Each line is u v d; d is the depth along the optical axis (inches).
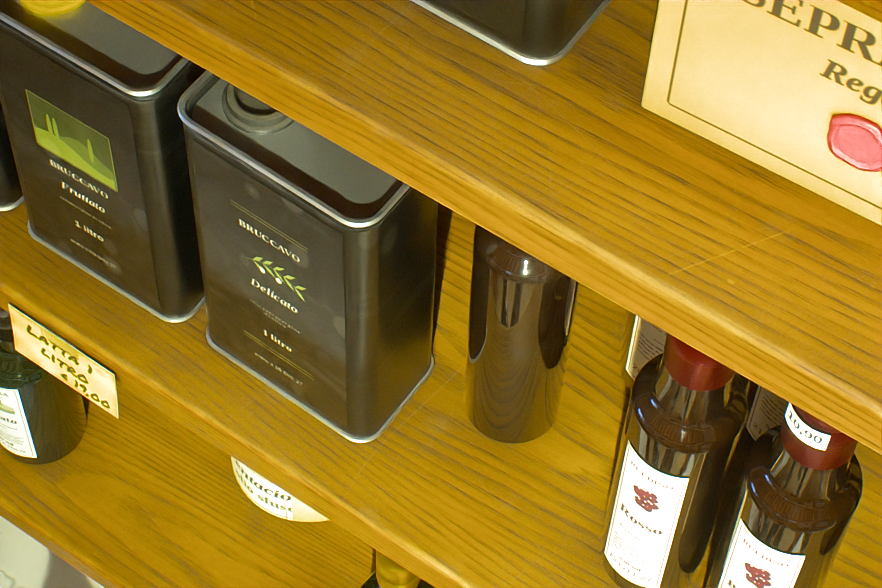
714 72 27.31
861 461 39.55
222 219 36.57
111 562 51.56
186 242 39.38
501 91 28.89
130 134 36.32
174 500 52.62
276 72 29.11
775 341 26.54
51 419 51.47
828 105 26.48
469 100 28.79
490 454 39.53
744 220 27.65
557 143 28.37
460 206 28.56
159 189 37.52
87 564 51.62
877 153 26.49
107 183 38.32
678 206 27.77
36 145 39.06
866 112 26.16
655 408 33.19
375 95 28.82
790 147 27.52
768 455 32.54
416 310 37.91
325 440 39.65
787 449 31.57
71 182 39.27
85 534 52.01
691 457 33.21
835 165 27.25
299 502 51.43
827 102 26.45
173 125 36.47
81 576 71.48
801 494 32.05
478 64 29.17
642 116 28.67
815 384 26.37
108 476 52.99
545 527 38.63
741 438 39.81
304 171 34.54
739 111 27.59
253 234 36.19
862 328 26.67
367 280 35.08
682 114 28.33
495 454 39.53
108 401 41.94
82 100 36.53
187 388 40.28
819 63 26.00
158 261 39.47
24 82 37.45
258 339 39.18
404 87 28.91
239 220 36.16
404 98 28.79
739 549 33.88
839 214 27.73
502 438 39.45
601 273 27.59
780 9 25.71
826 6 25.20
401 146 28.43
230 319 39.37
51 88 36.95
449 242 42.42
